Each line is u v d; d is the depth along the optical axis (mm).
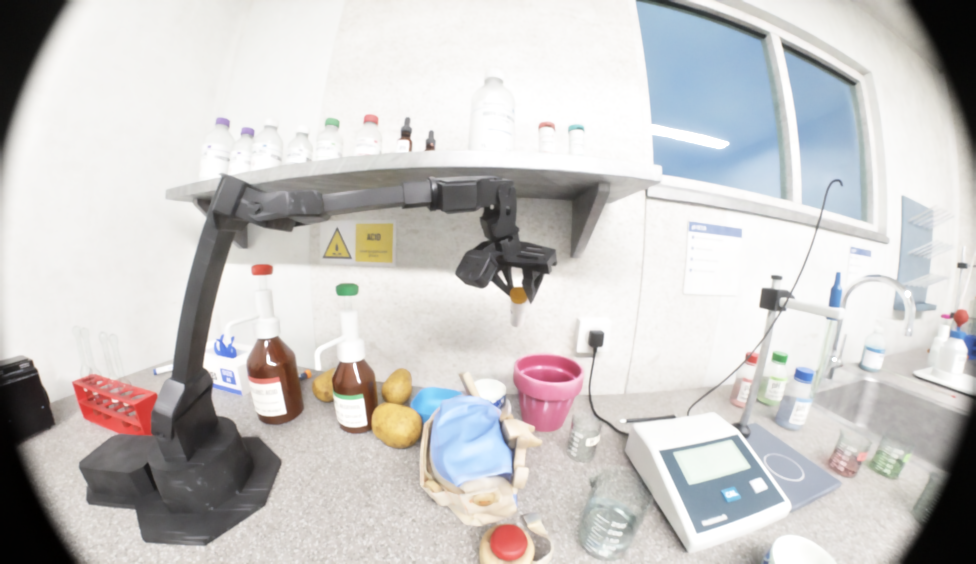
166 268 509
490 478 244
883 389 356
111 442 161
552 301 615
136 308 417
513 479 234
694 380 614
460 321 632
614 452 379
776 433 336
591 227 493
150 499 150
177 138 486
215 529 160
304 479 281
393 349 650
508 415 318
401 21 560
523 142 582
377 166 389
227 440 232
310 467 305
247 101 605
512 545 192
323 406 467
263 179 402
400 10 555
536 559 208
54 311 216
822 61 505
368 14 560
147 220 439
